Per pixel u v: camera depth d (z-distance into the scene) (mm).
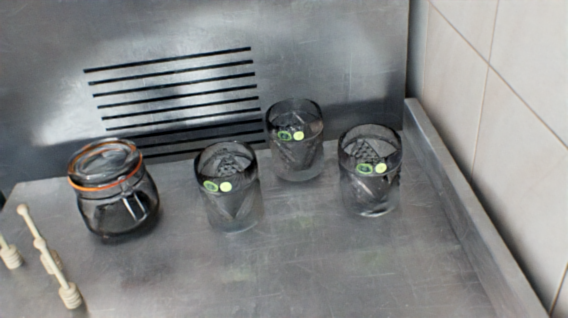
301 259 622
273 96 829
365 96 842
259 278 606
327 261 615
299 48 782
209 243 662
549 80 459
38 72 772
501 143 576
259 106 838
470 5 609
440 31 724
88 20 731
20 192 800
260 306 573
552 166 474
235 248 650
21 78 776
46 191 794
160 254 656
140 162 660
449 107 730
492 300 536
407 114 776
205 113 838
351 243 634
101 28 739
